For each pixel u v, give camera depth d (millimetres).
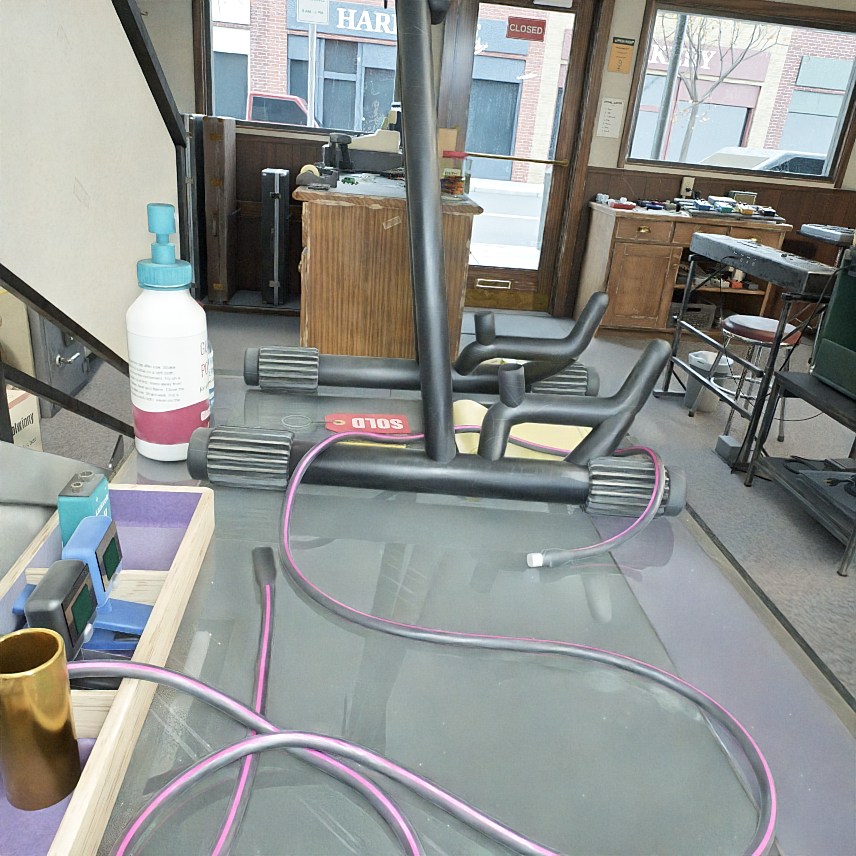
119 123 1092
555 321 4927
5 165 747
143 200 1233
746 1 4397
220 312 4380
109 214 1067
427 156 446
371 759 278
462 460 476
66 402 929
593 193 4778
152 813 246
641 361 489
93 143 990
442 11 443
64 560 290
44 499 419
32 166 809
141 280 470
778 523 2483
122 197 1122
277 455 464
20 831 242
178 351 479
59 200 886
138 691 280
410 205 456
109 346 1096
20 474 386
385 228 2536
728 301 5067
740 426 3346
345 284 2601
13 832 242
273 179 4191
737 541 2340
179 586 343
